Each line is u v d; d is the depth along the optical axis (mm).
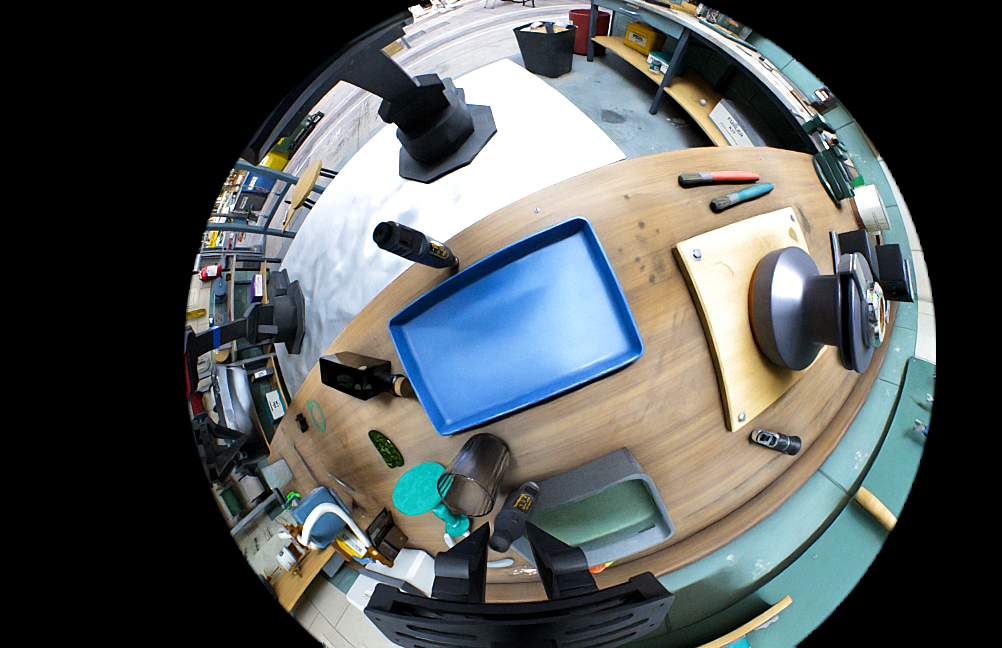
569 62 709
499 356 273
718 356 252
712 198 233
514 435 295
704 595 194
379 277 318
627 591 69
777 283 182
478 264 232
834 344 131
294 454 356
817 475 236
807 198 207
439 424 274
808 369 268
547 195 243
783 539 188
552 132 271
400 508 218
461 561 80
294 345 338
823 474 222
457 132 235
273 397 930
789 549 157
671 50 442
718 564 243
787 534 190
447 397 284
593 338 266
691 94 600
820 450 260
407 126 184
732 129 565
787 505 246
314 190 767
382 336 278
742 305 238
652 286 259
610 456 281
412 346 273
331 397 301
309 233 297
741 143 586
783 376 251
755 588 139
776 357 211
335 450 325
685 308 262
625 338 265
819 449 265
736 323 242
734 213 235
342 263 313
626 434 291
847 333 98
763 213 229
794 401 279
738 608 117
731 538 266
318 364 291
